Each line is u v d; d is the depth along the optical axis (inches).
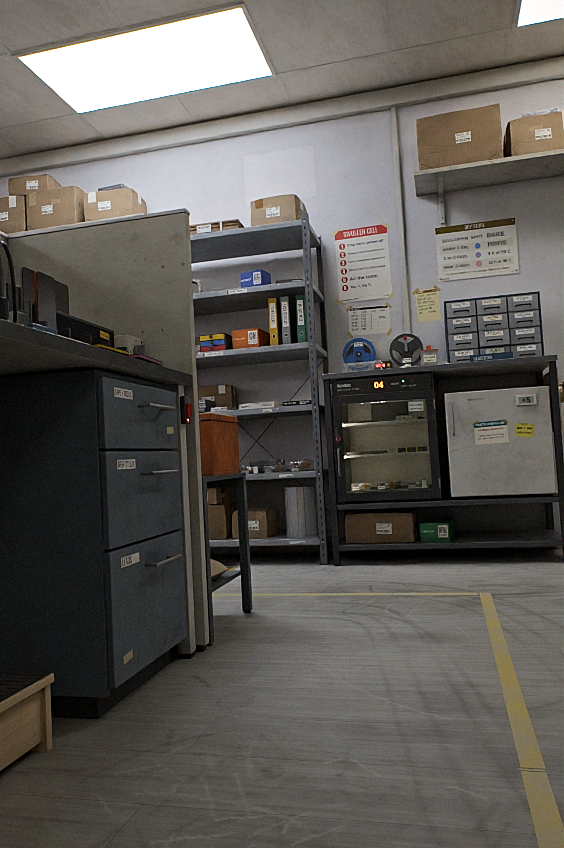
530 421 119.90
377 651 71.06
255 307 149.34
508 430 120.75
